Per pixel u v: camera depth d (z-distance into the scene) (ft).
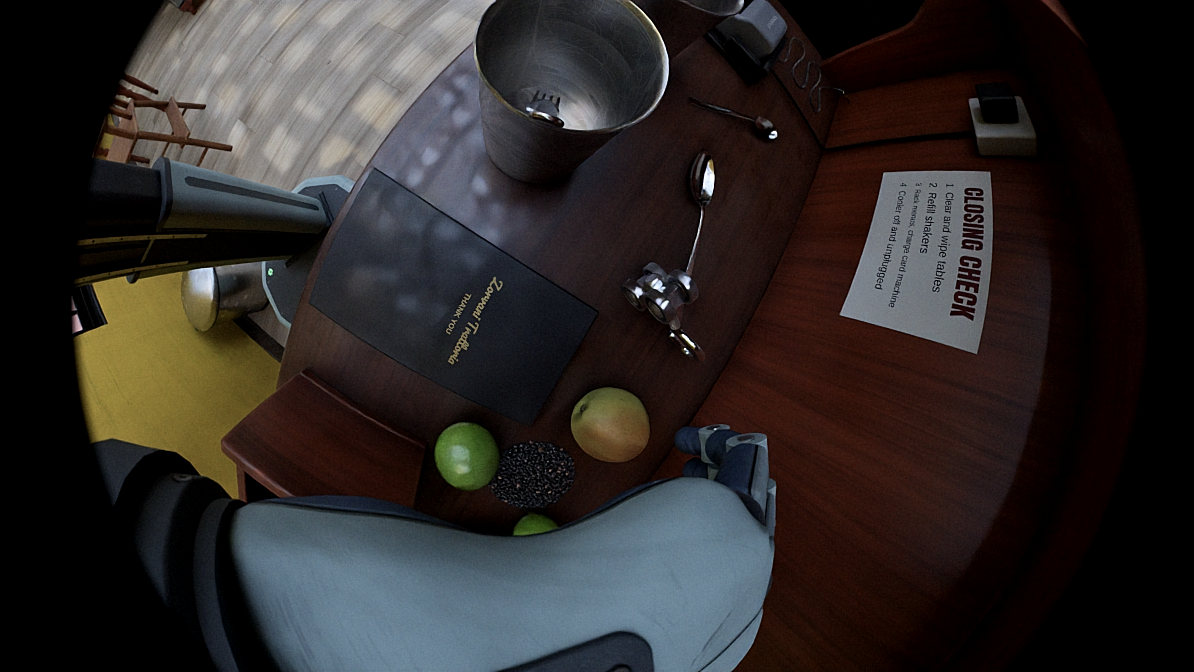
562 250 0.844
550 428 0.918
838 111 1.235
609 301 0.923
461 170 0.701
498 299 0.752
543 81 0.689
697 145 0.951
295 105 1.977
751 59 0.865
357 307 0.608
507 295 0.759
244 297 1.740
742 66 0.922
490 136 0.548
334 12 1.759
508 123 0.421
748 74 0.946
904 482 0.427
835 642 0.281
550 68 0.626
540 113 0.254
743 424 0.937
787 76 1.082
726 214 1.040
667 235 0.961
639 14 0.393
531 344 0.804
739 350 1.131
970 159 0.500
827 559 0.465
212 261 0.788
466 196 0.720
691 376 1.097
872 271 0.786
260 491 0.330
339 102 2.288
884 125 0.918
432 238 0.663
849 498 0.525
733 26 0.799
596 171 0.841
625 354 0.974
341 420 0.561
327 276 0.561
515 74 0.604
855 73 1.050
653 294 0.758
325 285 0.562
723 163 1.003
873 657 0.177
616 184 0.870
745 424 0.931
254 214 0.974
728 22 0.793
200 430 0.725
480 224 0.748
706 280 1.049
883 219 0.810
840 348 0.781
